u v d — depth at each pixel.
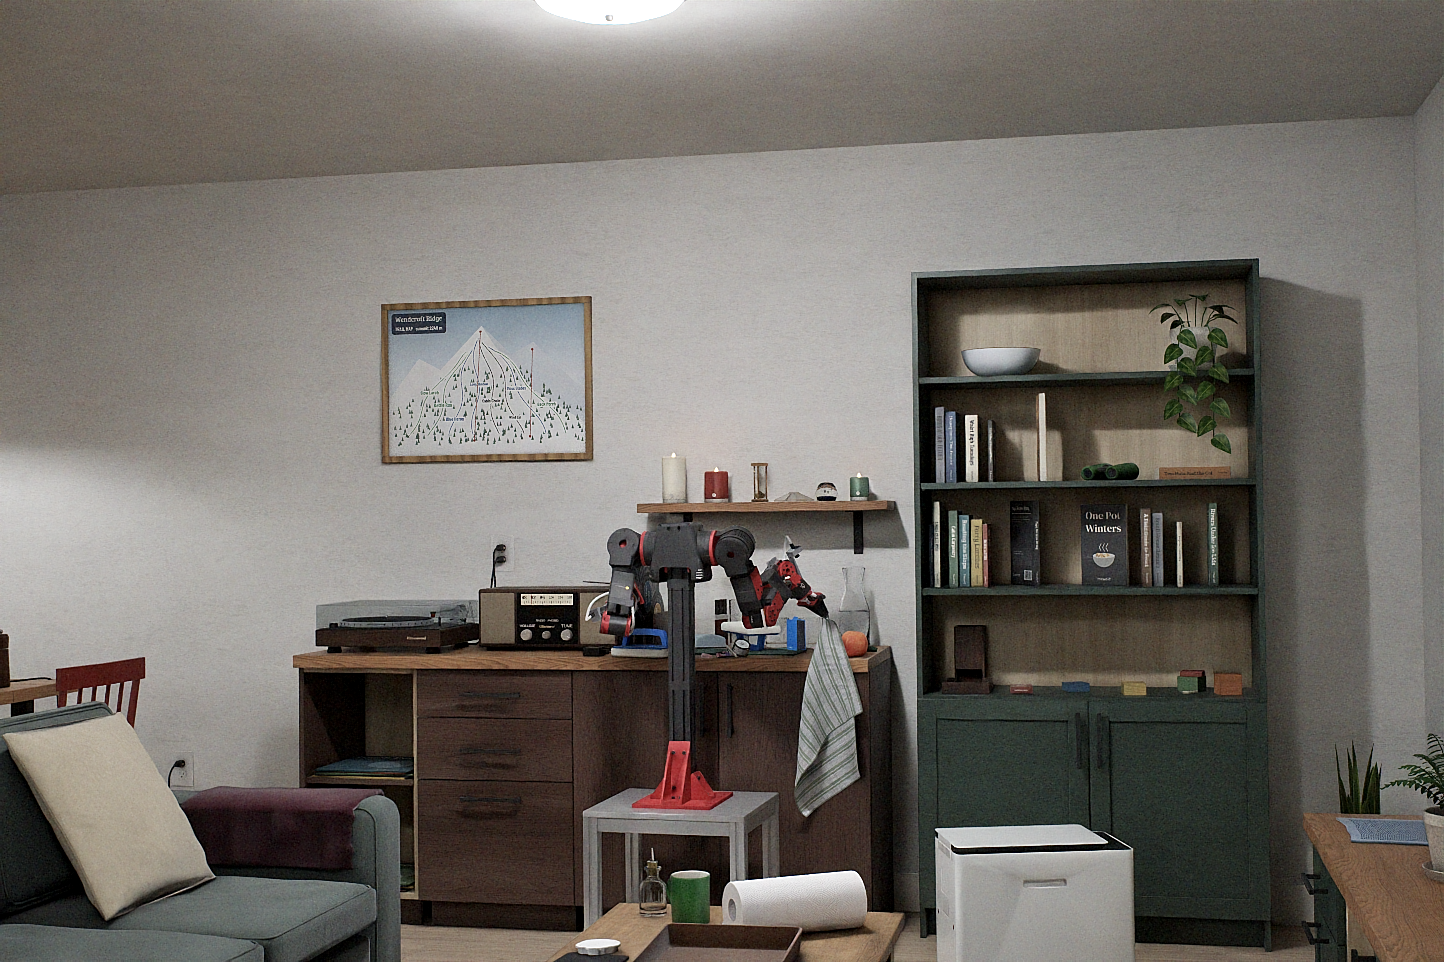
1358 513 5.377
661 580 4.973
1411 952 2.977
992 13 4.210
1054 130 5.521
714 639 5.579
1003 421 5.577
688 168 5.847
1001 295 5.586
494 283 5.984
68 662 6.300
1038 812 5.203
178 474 6.221
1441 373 4.965
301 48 4.451
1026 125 5.444
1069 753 5.180
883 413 5.693
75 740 3.883
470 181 6.009
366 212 6.088
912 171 5.688
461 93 4.946
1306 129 5.431
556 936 5.356
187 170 5.993
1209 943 5.153
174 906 3.798
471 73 4.723
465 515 5.991
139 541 6.249
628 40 4.412
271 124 5.307
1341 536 5.387
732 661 5.235
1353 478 5.382
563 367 5.915
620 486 5.876
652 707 5.307
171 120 5.238
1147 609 5.472
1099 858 4.265
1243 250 5.464
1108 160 5.556
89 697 6.279
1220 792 5.095
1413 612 5.339
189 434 6.215
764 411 5.777
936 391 5.624
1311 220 5.422
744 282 5.799
